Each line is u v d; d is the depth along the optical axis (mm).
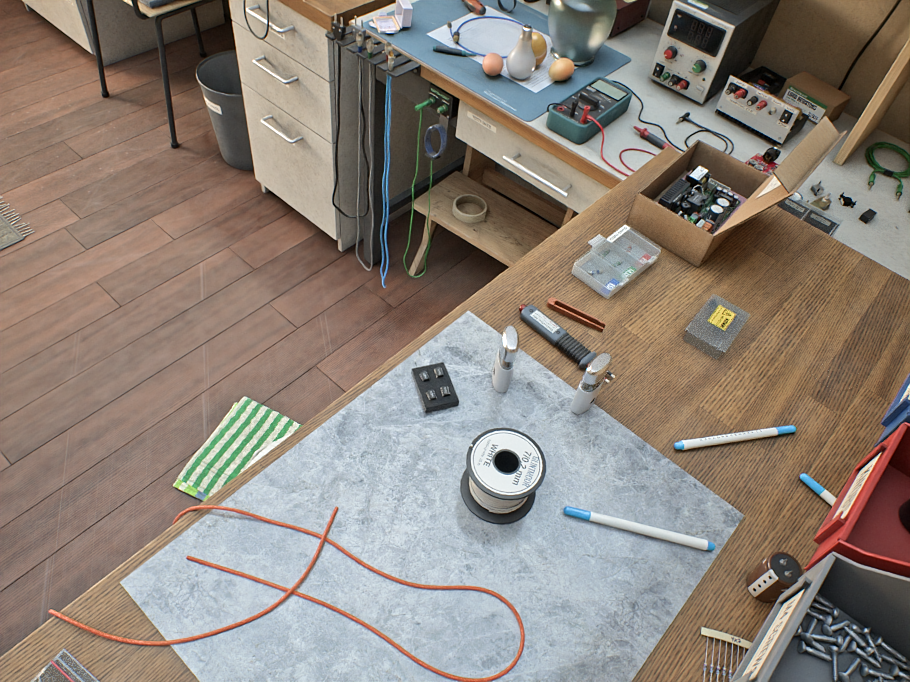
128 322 1854
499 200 1937
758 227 943
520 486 601
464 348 758
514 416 709
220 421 1695
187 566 581
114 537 1491
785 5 1468
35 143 2273
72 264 1962
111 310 1874
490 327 780
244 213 2164
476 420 701
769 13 1419
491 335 773
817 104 1407
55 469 1573
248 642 549
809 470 705
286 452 657
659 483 677
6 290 1881
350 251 2107
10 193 2116
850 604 365
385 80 1572
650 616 594
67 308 1863
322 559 596
